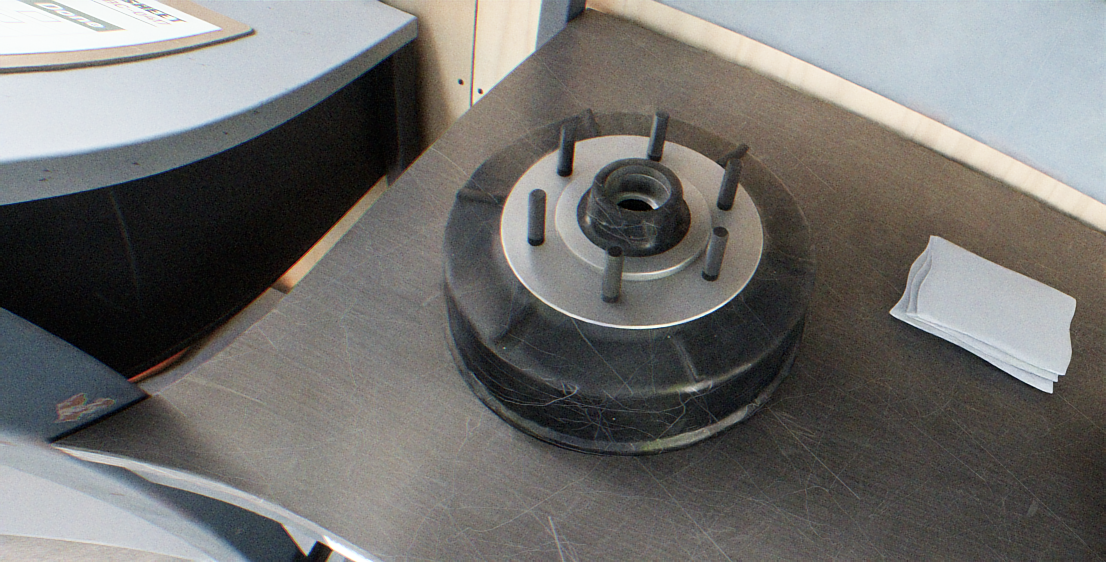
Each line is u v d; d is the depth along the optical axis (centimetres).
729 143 58.4
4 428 29.5
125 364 55.8
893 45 13.4
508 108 57.2
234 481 32.6
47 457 31.6
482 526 40.4
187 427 32.7
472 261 41.9
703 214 51.5
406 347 42.7
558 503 43.8
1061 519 62.3
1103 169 15.0
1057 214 85.1
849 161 74.0
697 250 49.6
